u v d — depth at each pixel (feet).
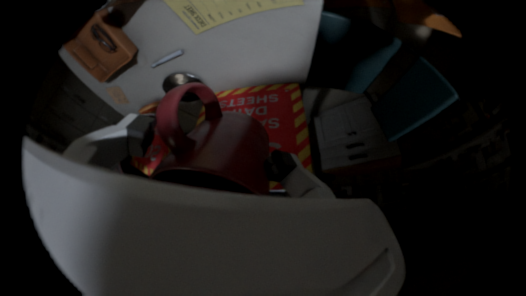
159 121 0.195
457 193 6.270
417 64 0.772
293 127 0.962
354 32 0.926
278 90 1.111
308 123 6.044
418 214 9.634
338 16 0.748
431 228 8.582
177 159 0.216
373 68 1.448
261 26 0.572
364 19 1.231
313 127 6.379
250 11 0.439
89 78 0.509
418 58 0.700
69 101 1.105
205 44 0.681
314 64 1.602
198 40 0.632
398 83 1.221
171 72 0.891
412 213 9.790
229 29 0.579
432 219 9.048
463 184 5.601
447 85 0.529
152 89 1.041
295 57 0.845
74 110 1.432
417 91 0.985
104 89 0.778
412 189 10.728
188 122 1.766
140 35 0.406
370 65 1.408
